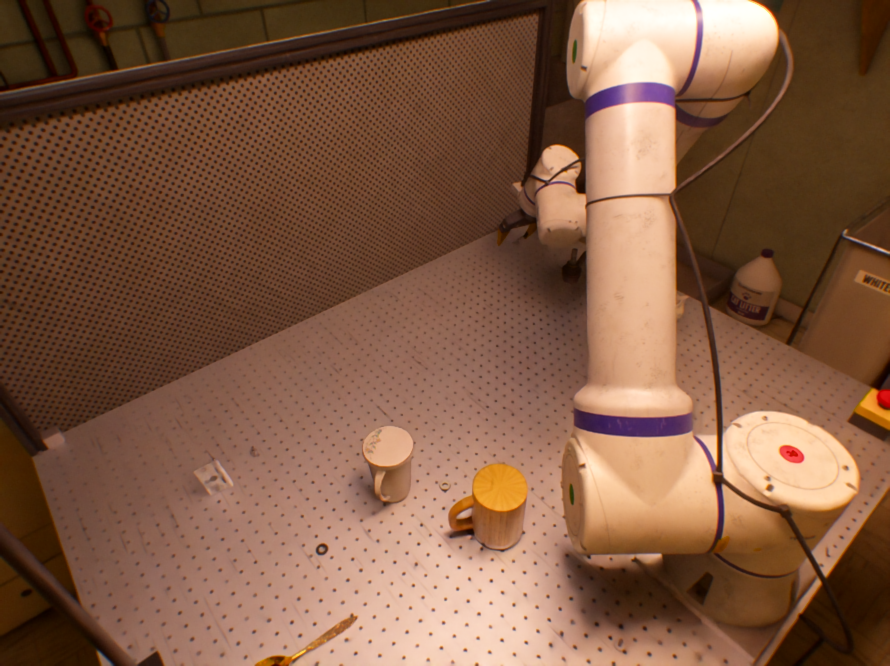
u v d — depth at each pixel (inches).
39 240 38.27
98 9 64.64
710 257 106.24
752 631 33.02
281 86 43.73
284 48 41.34
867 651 58.20
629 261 28.58
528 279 61.63
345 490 41.46
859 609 61.38
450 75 53.64
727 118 93.21
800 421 30.61
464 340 54.05
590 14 28.21
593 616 34.37
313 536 38.69
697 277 27.94
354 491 41.38
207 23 72.09
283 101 44.41
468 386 49.36
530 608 34.79
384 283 61.48
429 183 58.66
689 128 34.23
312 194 50.23
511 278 62.04
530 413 46.87
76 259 40.33
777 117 87.24
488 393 48.69
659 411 27.92
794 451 29.08
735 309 98.32
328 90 46.40
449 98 54.90
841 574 64.34
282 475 42.55
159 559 37.62
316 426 46.16
